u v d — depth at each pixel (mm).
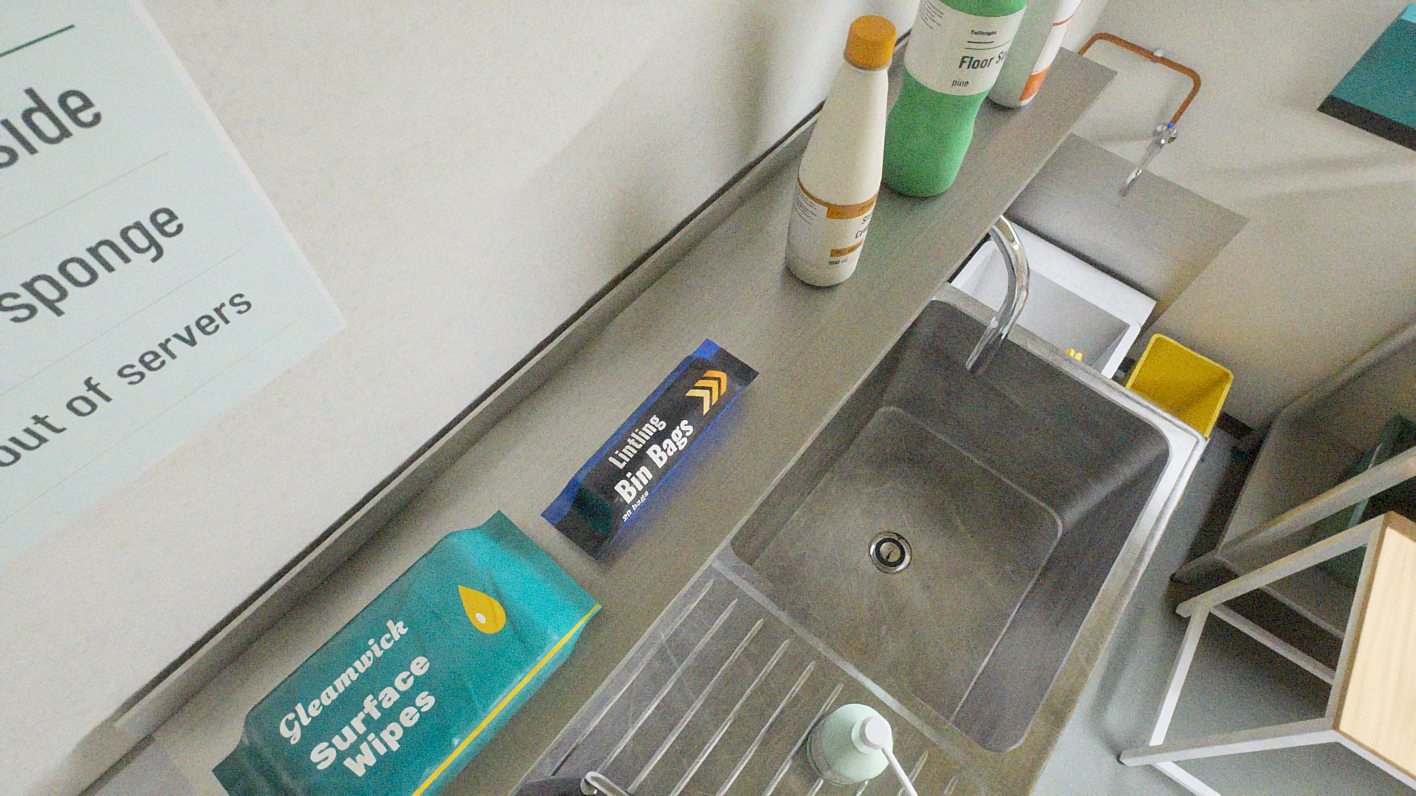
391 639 426
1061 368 1247
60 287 273
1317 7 1446
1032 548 1461
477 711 412
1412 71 1378
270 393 383
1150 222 1958
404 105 349
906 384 1539
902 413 1609
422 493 529
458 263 443
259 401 381
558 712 458
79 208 263
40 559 332
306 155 323
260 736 398
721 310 625
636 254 611
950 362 1412
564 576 479
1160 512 1116
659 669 975
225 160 294
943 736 941
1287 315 1893
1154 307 2124
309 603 485
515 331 534
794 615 1013
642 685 964
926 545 1455
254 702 453
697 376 528
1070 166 1997
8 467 295
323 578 491
